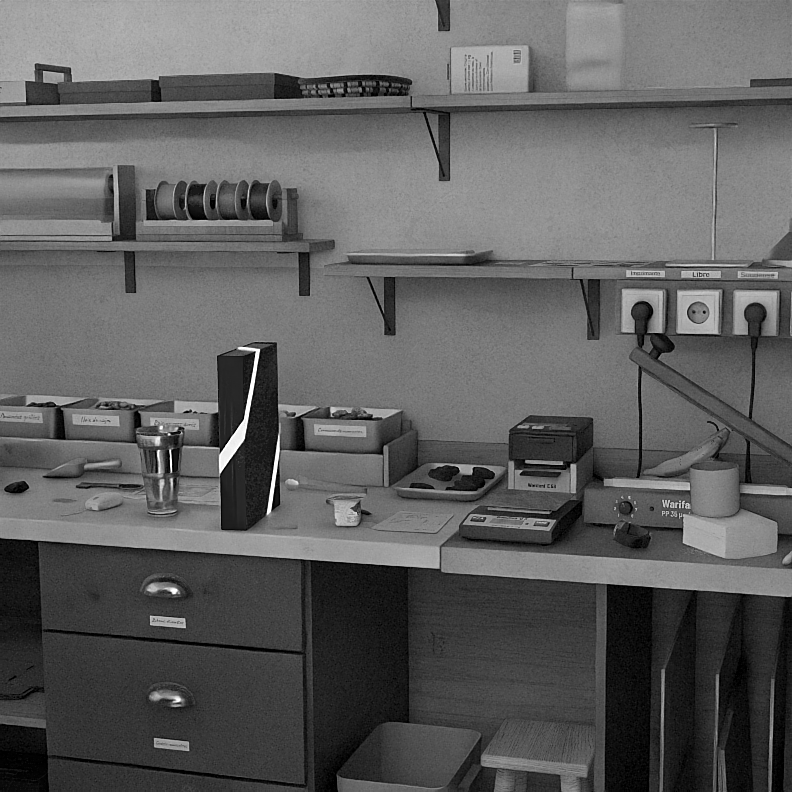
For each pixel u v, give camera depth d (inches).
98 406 127.53
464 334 122.69
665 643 120.84
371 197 123.38
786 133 113.15
